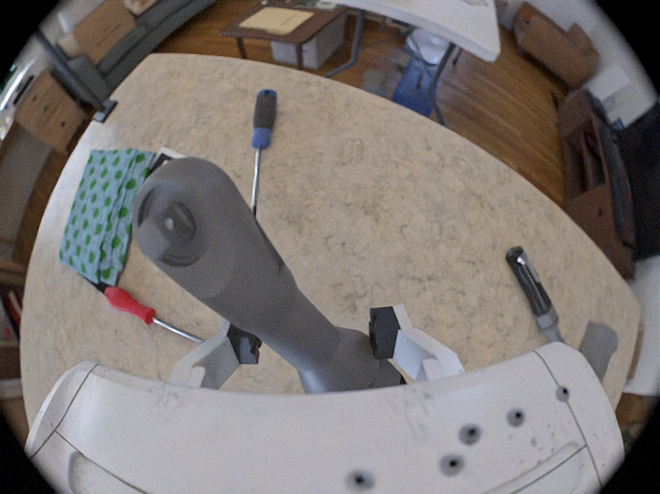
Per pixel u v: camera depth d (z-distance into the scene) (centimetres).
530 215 33.1
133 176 30.1
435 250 31.4
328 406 5.6
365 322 29.6
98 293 28.7
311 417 5.3
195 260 7.4
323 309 29.7
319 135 34.1
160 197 6.6
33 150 96.3
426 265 31.0
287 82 36.2
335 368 9.2
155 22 101.3
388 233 31.7
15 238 100.3
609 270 31.9
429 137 34.8
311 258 30.8
